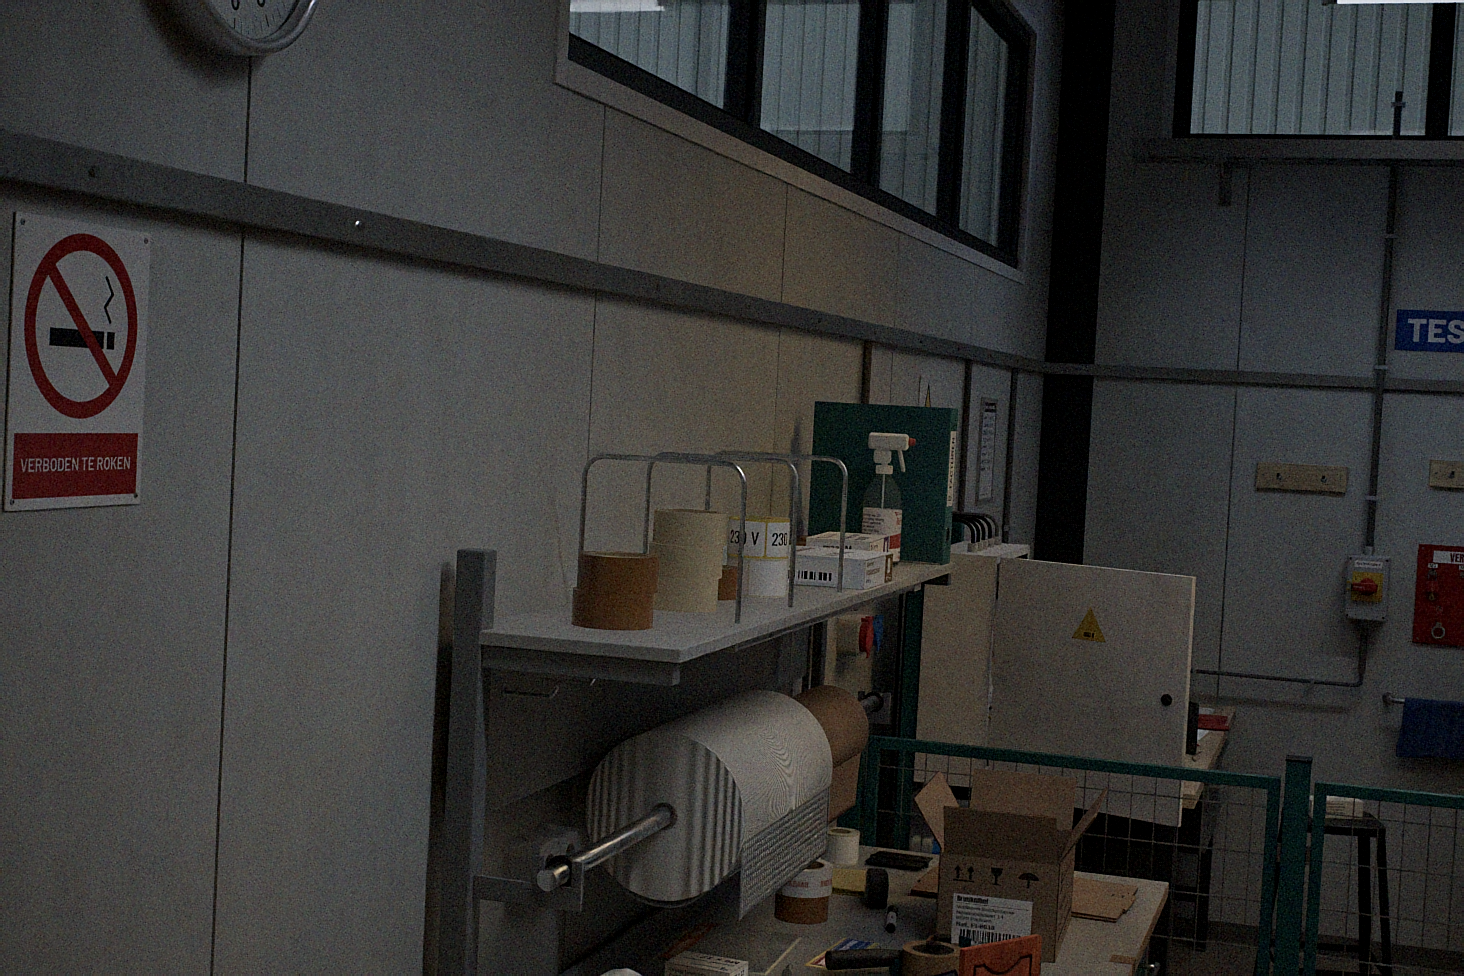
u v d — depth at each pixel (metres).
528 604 2.857
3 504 1.737
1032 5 6.541
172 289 1.964
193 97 1.978
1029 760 4.328
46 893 1.831
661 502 3.373
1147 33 7.110
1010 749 4.358
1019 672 4.715
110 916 1.929
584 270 2.924
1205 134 7.090
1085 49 7.174
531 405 2.824
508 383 2.744
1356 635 6.936
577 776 3.081
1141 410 7.144
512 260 2.678
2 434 1.732
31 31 1.736
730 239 3.645
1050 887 3.401
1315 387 6.960
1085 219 7.187
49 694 1.817
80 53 1.803
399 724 2.492
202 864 2.079
